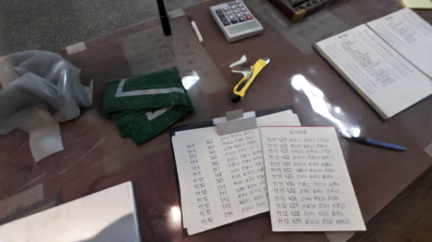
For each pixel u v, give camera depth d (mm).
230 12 556
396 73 479
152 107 402
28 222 318
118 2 2071
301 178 363
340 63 489
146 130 392
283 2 569
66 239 309
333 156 384
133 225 320
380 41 528
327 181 362
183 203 341
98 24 1912
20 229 313
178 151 383
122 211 328
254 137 401
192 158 378
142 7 2045
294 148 389
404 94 451
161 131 397
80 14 1971
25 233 311
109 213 327
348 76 471
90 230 315
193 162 374
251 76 469
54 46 1768
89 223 319
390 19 574
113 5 2047
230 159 379
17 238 308
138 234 315
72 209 328
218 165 373
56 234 311
